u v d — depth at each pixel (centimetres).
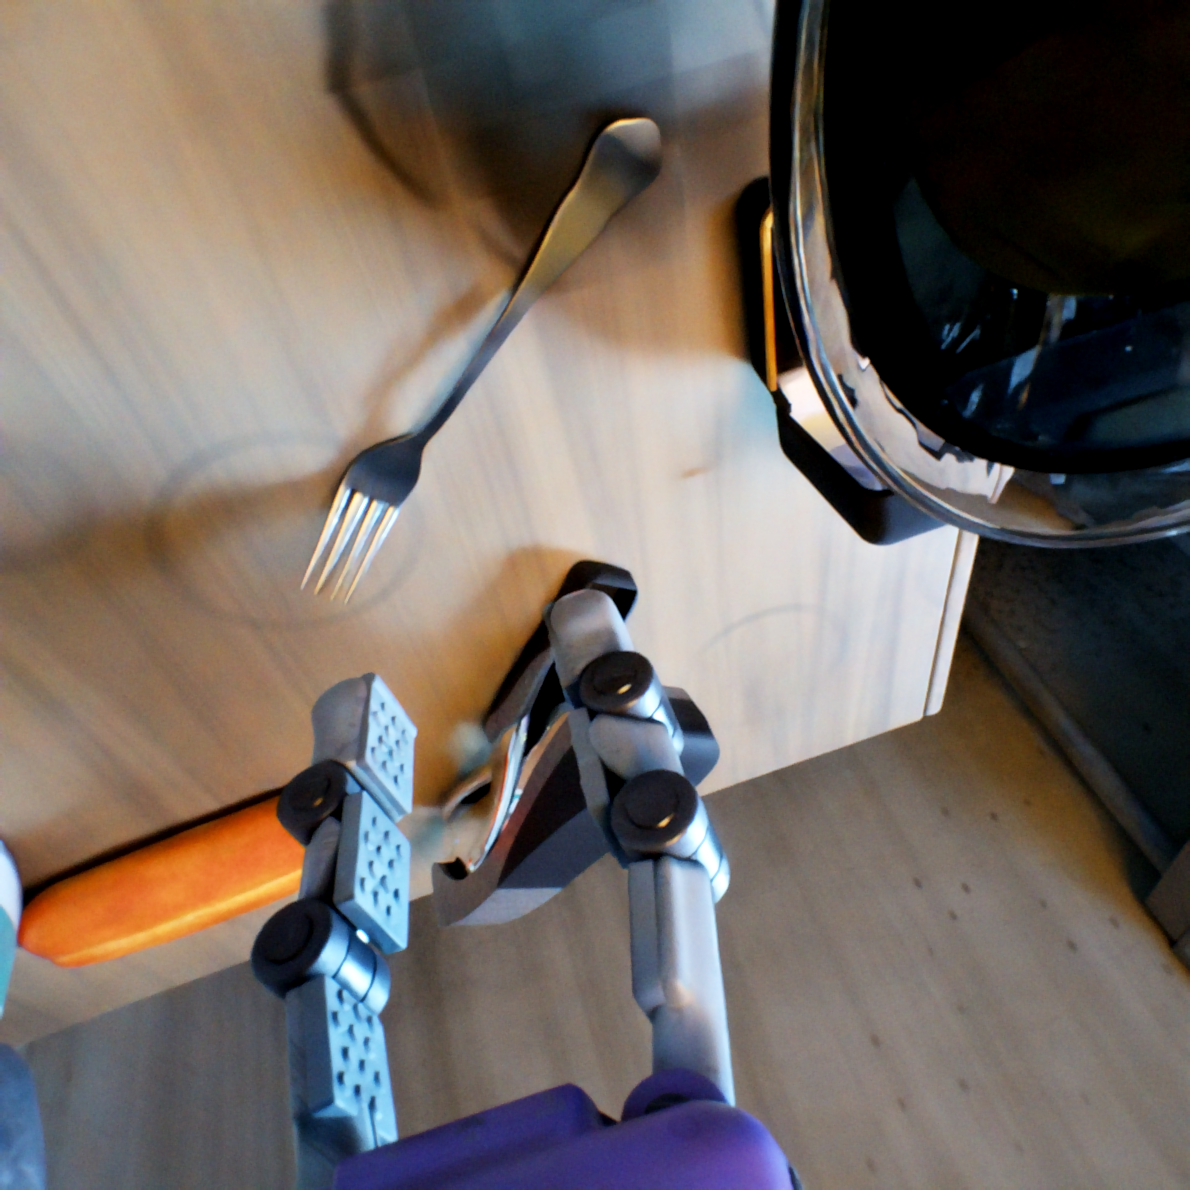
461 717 37.7
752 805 126.3
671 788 12.5
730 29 22.2
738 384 29.7
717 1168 8.0
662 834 12.0
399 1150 9.4
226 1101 86.5
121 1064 72.3
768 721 45.0
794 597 38.6
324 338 24.6
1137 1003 103.5
